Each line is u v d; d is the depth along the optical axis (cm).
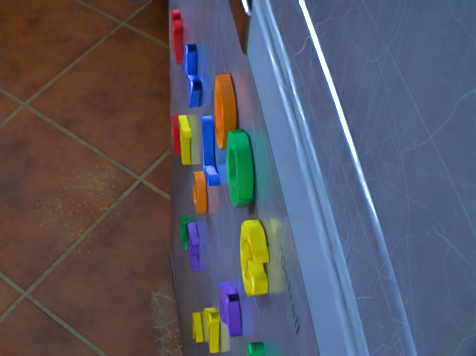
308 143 24.4
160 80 146.1
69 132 139.4
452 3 12.9
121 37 153.1
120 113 141.5
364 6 17.8
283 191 29.7
